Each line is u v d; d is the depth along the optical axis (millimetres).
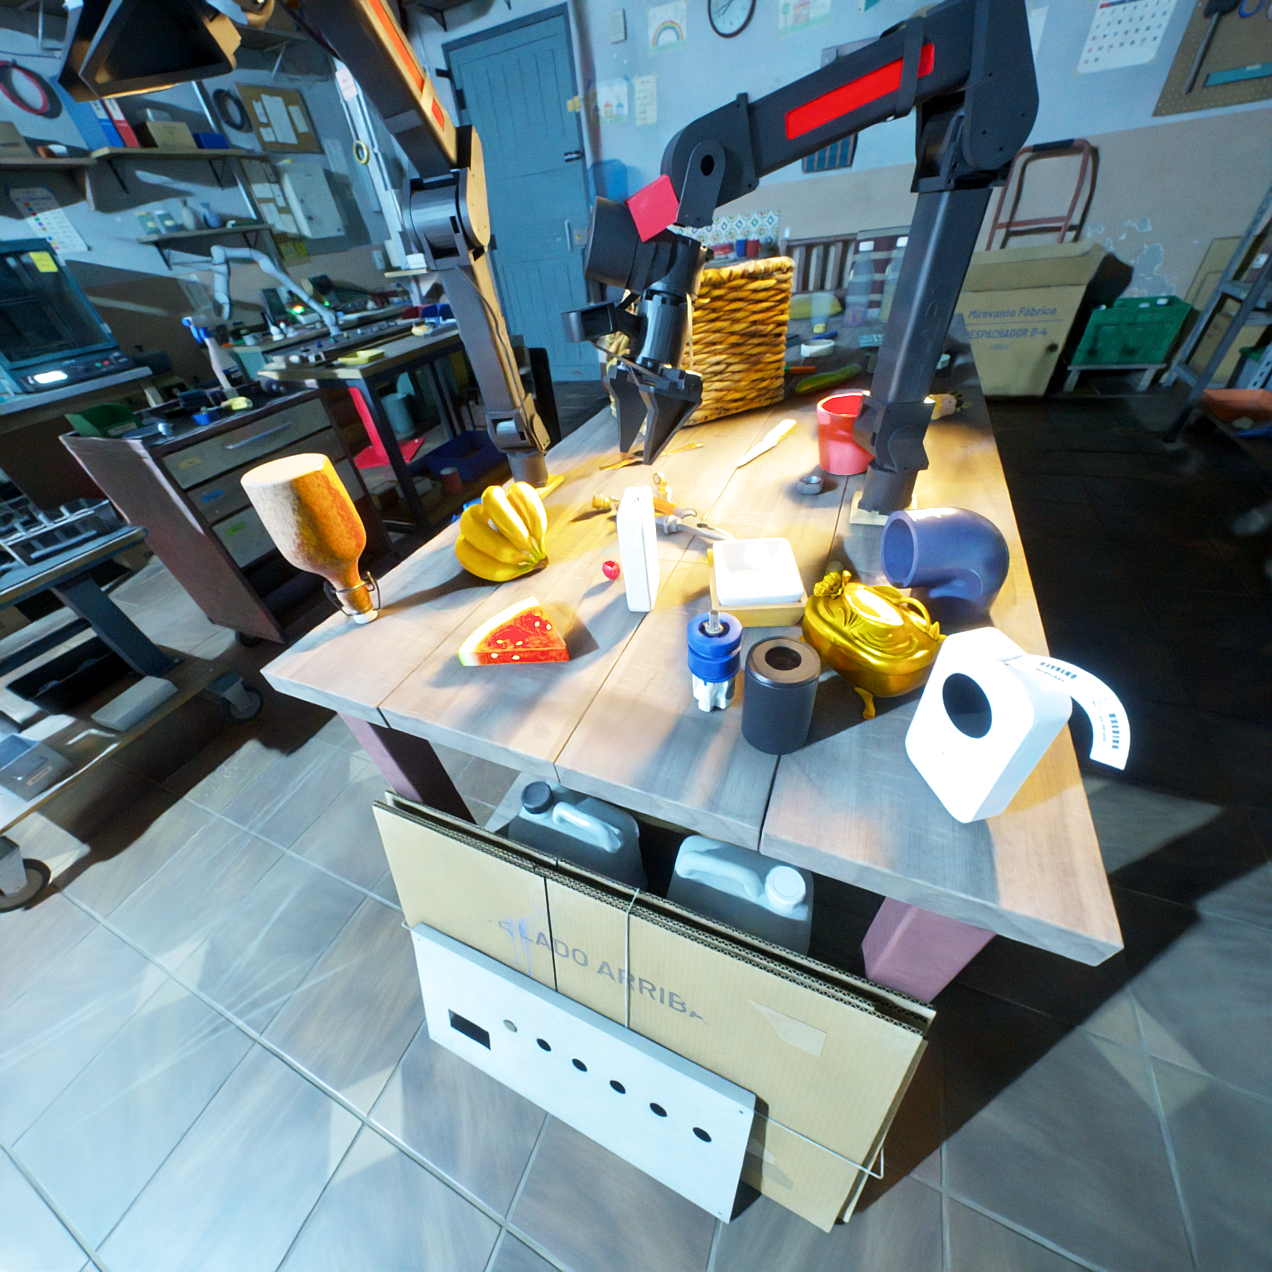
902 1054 500
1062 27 2429
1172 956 899
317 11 438
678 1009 629
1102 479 2184
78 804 1460
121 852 1319
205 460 1400
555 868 667
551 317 4295
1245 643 1415
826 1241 702
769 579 573
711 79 3011
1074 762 386
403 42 488
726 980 565
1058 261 2497
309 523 522
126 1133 880
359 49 465
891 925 469
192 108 2826
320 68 3370
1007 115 420
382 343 2036
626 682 508
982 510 677
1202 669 1364
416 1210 770
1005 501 687
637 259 466
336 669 578
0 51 2216
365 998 996
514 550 655
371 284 3972
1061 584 1694
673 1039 664
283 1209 787
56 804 1470
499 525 653
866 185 3032
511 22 3206
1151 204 2655
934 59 406
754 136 423
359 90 1975
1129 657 1424
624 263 467
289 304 3462
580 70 3219
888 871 342
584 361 4422
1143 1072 793
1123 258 2810
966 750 332
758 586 564
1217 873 990
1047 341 2743
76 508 2486
